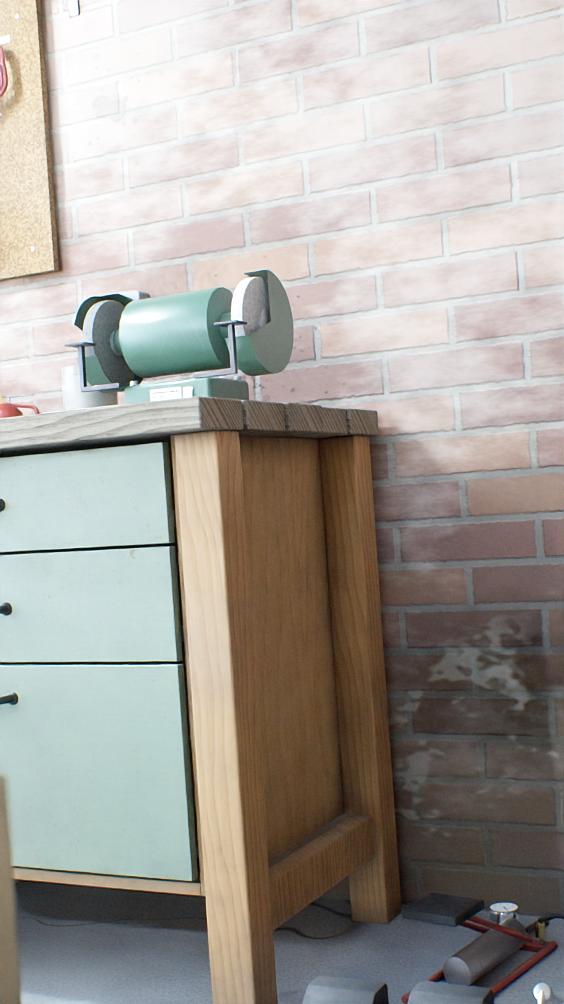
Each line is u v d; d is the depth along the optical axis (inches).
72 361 102.58
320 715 85.79
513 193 86.06
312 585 85.98
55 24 102.50
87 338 85.05
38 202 102.24
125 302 88.99
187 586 70.83
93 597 73.91
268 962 71.25
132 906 94.84
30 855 76.43
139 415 69.70
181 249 97.78
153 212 98.82
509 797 87.24
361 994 65.47
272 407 75.19
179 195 97.74
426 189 88.82
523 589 86.44
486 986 75.06
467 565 88.17
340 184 91.72
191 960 82.71
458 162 87.73
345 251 91.67
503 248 86.47
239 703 70.18
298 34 92.91
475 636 88.04
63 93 102.32
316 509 87.33
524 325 85.95
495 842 87.77
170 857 72.01
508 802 87.29
